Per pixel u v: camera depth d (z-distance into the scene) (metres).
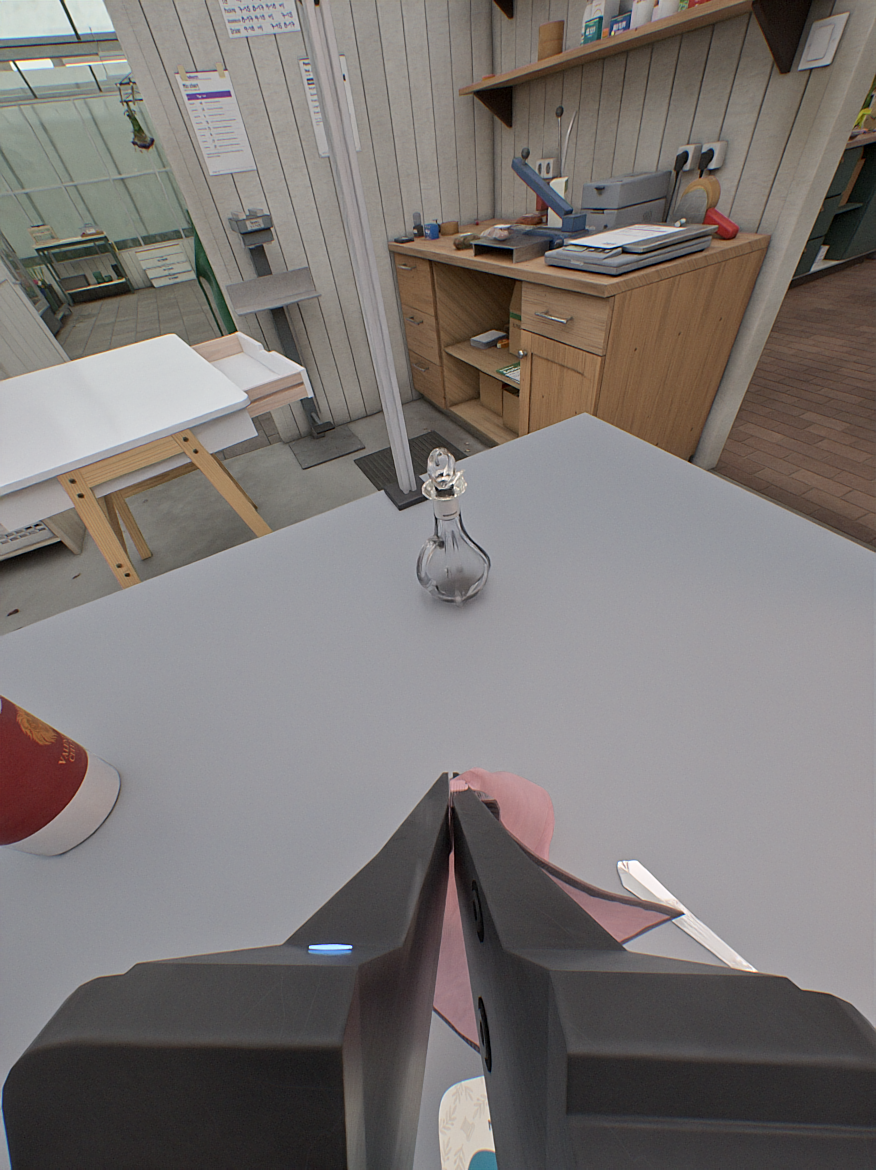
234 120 1.850
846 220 3.569
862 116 4.292
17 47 4.342
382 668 0.435
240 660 0.464
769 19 1.136
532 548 0.533
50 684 0.473
